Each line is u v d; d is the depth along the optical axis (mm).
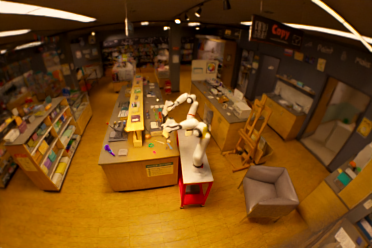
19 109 2843
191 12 2903
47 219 1720
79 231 1697
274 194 1815
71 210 1968
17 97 5413
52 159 2279
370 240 560
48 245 1370
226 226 1892
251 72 5362
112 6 1930
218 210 2136
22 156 1580
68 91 4995
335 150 2978
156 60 7117
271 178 1949
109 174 2038
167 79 6400
